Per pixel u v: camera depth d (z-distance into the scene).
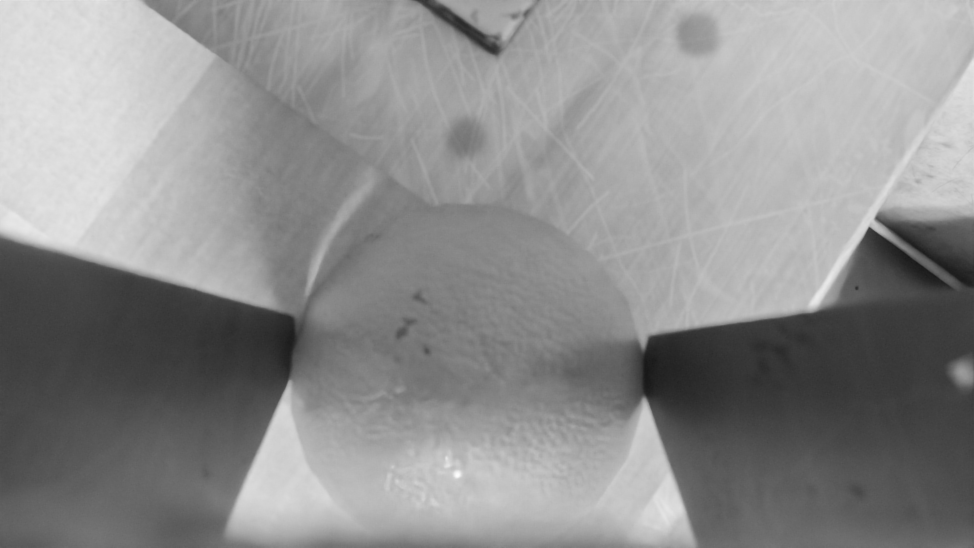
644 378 0.122
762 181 0.140
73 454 0.051
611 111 0.138
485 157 0.136
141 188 0.128
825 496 0.060
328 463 0.105
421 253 0.106
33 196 0.126
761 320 0.076
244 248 0.128
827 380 0.061
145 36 0.129
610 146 0.138
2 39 0.127
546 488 0.100
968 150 0.726
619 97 0.139
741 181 0.140
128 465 0.060
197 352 0.075
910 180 0.850
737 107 0.140
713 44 0.141
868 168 0.142
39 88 0.127
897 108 0.143
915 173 0.830
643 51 0.139
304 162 0.130
